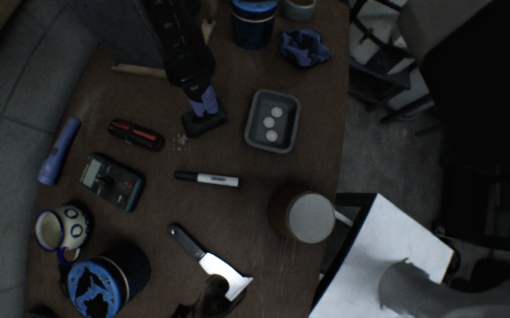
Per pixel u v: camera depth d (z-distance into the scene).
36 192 0.327
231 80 0.404
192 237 0.337
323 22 0.457
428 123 1.437
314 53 0.415
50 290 0.290
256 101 0.372
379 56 0.846
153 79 0.394
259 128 0.385
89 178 0.316
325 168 0.382
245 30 0.362
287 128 0.386
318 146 0.389
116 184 0.318
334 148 0.391
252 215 0.356
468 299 0.233
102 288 0.210
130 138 0.346
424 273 0.391
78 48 0.353
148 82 0.392
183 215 0.348
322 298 0.450
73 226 0.270
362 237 0.486
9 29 0.184
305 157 0.383
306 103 0.406
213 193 0.359
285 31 0.422
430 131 1.231
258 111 0.389
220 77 0.404
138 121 0.374
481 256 1.241
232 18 0.355
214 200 0.357
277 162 0.378
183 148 0.371
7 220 0.252
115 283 0.217
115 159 0.357
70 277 0.208
